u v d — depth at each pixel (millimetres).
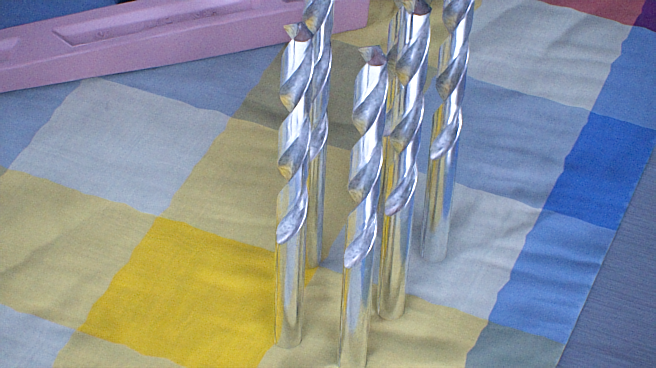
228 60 763
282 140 586
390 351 646
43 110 735
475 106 747
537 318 661
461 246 687
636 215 704
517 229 695
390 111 651
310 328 653
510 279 675
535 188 712
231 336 649
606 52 777
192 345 645
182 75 755
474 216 699
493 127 738
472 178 715
